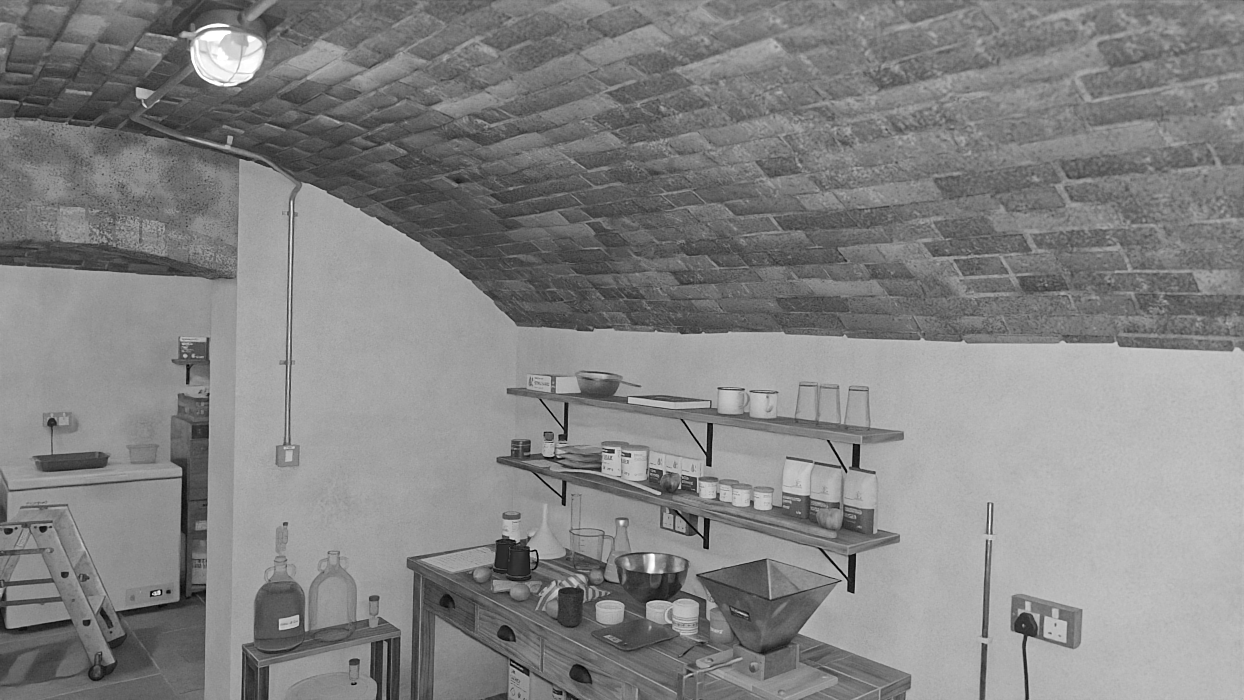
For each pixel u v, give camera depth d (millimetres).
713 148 1952
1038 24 1263
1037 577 2048
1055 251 1788
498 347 3750
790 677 2204
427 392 3540
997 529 2124
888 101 1561
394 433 3453
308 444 3232
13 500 4571
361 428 3363
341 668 3351
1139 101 1342
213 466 3269
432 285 3535
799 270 2324
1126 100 1350
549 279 3201
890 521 2355
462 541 3674
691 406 2793
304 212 3187
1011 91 1426
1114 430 1919
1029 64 1351
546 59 1737
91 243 2756
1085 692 1963
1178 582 1821
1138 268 1704
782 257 2292
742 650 2222
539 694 3378
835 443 2497
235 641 3091
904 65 1432
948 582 2223
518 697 3431
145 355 5535
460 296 3620
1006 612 2105
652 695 2200
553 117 2022
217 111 2440
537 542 3362
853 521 2333
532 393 3345
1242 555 1734
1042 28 1267
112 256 5270
